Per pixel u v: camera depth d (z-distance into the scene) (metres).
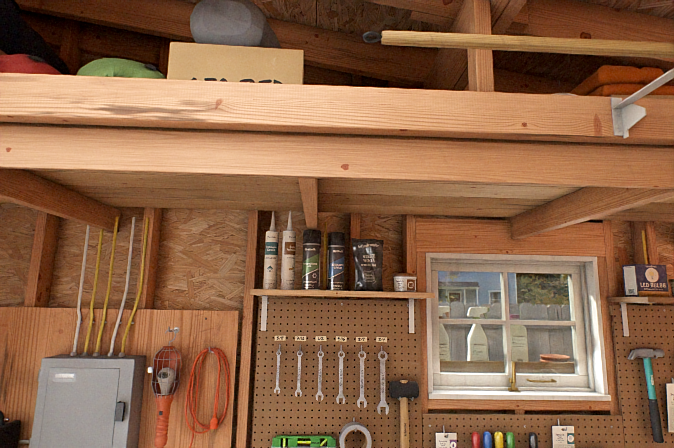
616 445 1.568
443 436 1.516
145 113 0.832
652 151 0.909
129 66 1.008
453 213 1.664
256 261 1.668
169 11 1.585
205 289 1.706
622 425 1.581
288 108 0.847
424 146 0.888
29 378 1.521
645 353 1.589
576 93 1.194
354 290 1.561
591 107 0.878
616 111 0.876
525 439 1.557
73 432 1.400
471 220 1.713
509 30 1.226
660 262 1.811
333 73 1.850
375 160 0.878
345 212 1.686
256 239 1.662
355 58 1.586
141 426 1.511
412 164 0.880
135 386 1.463
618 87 1.085
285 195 1.418
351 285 1.647
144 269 1.622
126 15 1.574
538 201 1.434
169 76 0.938
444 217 1.802
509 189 1.285
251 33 0.980
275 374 1.556
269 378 1.553
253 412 1.636
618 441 1.571
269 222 1.764
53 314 1.562
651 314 1.657
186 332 1.573
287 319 1.591
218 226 1.752
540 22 1.232
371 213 1.791
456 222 1.709
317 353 1.575
